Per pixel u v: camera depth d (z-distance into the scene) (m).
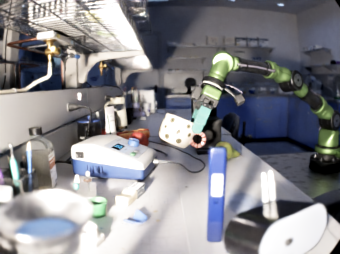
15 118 0.554
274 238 0.264
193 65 5.123
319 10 3.913
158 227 0.437
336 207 0.625
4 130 0.502
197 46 4.829
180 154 0.918
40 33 0.621
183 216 0.475
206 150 0.904
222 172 0.358
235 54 5.090
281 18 4.978
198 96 0.742
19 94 0.573
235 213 0.468
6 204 0.192
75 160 0.678
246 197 0.534
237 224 0.311
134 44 1.021
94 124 0.976
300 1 3.967
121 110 1.458
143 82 5.167
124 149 0.700
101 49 1.114
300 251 0.275
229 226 0.322
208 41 4.872
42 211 0.214
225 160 0.356
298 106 4.159
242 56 5.096
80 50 1.091
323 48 3.796
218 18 4.992
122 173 0.655
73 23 0.603
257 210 0.327
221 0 4.505
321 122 1.005
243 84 4.905
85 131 0.964
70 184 0.641
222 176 0.359
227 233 0.318
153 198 0.560
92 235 0.372
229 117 1.769
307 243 0.281
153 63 5.117
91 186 0.572
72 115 0.979
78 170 0.680
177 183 0.646
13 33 1.125
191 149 0.984
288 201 0.339
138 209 0.508
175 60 5.109
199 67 5.129
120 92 2.210
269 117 4.638
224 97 4.586
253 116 4.634
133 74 5.145
